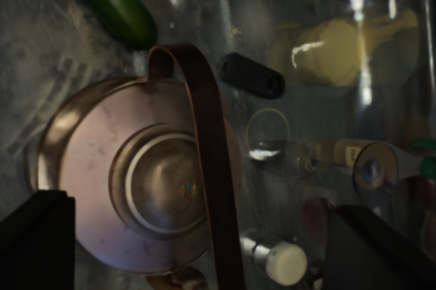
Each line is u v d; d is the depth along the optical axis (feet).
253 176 2.266
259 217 2.302
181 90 1.514
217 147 1.125
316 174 2.462
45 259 0.261
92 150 1.371
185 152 1.332
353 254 0.289
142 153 1.337
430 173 2.023
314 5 2.359
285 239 2.393
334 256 0.324
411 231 2.691
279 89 2.261
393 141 2.660
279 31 2.278
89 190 1.372
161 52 1.258
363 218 0.302
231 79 2.093
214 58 2.113
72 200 0.317
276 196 2.344
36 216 0.263
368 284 0.263
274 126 2.306
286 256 2.150
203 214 1.385
